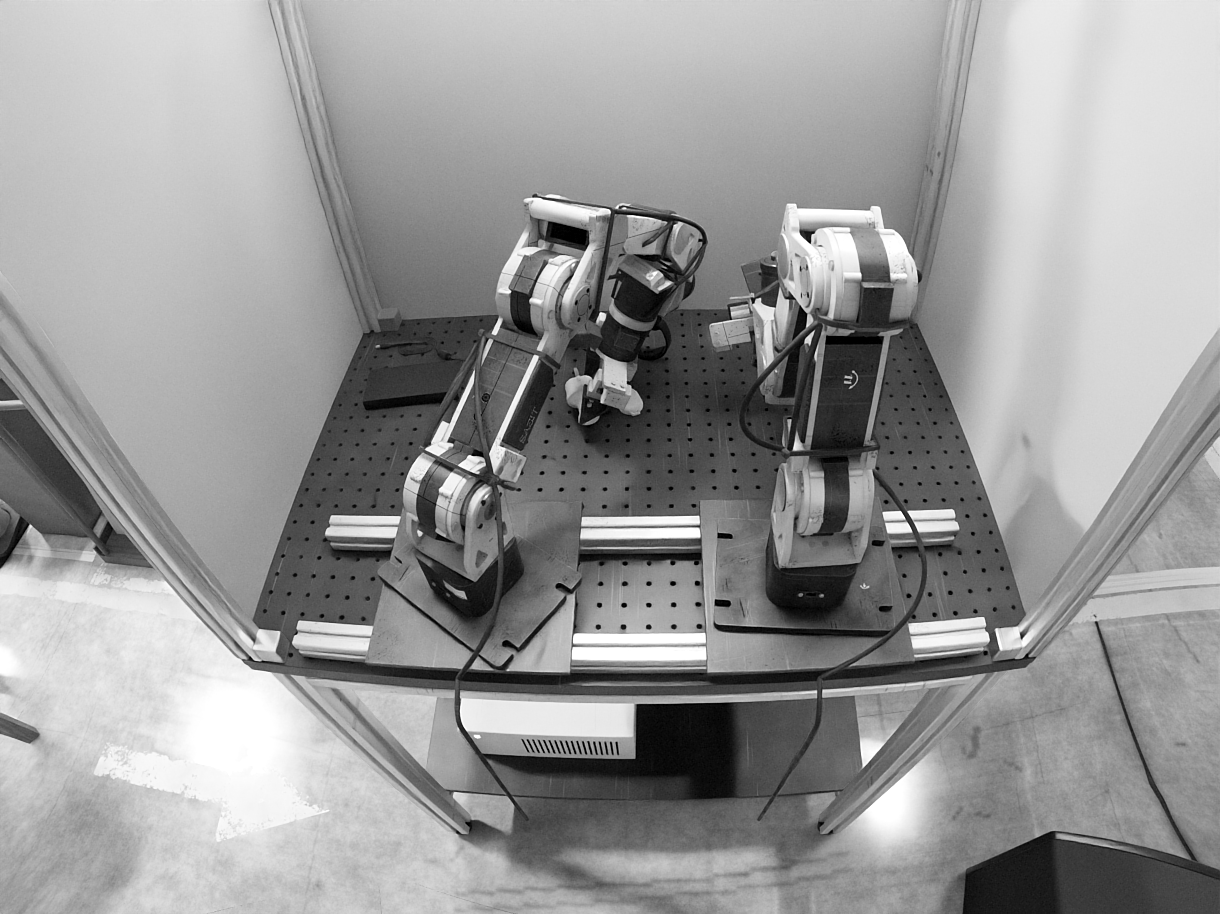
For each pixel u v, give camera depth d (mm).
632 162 881
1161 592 1601
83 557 1929
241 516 715
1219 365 350
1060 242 571
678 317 1046
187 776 1440
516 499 826
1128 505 446
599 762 1260
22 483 1758
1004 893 1001
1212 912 822
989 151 695
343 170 889
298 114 790
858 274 433
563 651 650
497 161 884
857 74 759
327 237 923
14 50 376
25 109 382
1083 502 557
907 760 930
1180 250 399
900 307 443
